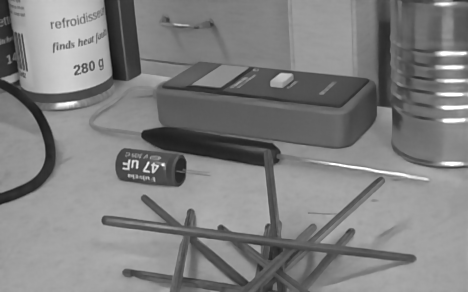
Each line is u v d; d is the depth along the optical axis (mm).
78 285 449
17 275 460
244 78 620
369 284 433
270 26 1957
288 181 537
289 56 1959
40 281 454
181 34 2079
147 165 537
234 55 2028
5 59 701
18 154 598
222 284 420
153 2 2087
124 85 703
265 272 364
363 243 468
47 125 579
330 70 1820
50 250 482
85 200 532
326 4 1774
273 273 374
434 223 481
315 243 418
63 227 504
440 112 525
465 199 502
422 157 541
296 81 608
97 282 450
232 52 2028
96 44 661
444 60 513
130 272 451
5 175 570
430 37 512
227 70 633
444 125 527
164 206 519
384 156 559
